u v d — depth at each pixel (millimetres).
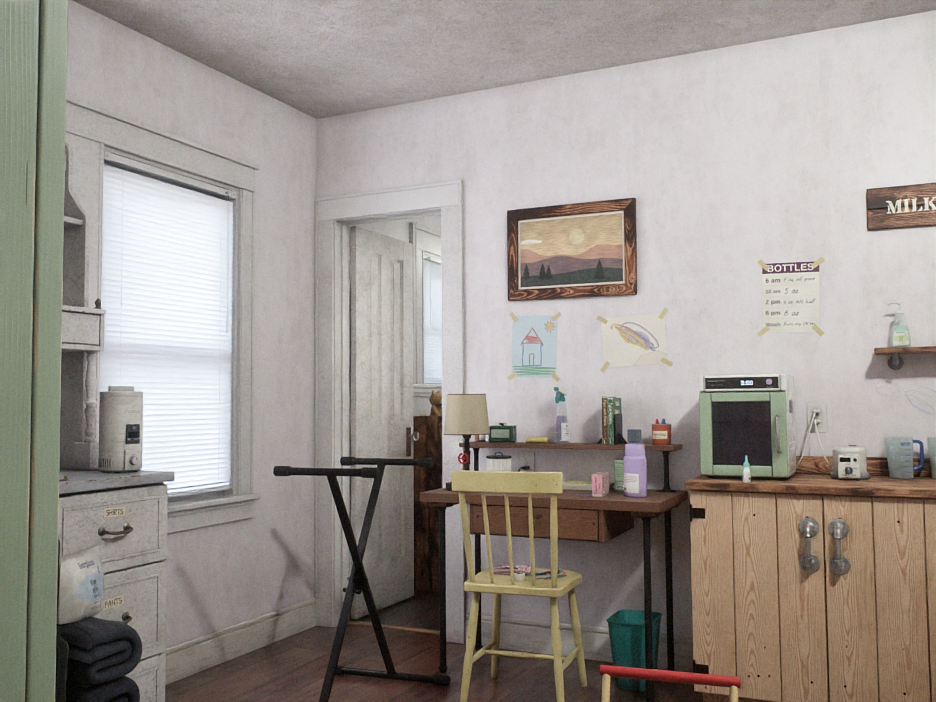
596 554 3811
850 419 3402
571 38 3577
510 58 3780
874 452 3360
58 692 1929
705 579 3140
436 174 4246
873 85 3425
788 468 3158
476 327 4113
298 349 4364
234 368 3934
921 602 2844
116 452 2597
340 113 4482
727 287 3627
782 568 3031
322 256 4492
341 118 4502
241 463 3919
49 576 543
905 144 3366
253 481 4025
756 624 3059
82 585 2040
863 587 2919
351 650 3957
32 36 545
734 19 3410
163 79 3600
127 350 3404
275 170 4244
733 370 3600
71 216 2837
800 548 3009
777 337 3533
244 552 3954
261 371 4102
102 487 2415
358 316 4585
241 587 3929
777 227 3553
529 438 3843
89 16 3273
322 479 4426
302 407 4378
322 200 4506
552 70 3921
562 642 3843
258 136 4137
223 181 3869
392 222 5236
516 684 3464
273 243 4212
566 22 3425
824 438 3439
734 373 3598
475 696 3327
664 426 3577
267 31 3486
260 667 3713
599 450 3828
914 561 2858
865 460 3195
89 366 2745
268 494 4119
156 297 3543
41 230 546
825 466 3414
